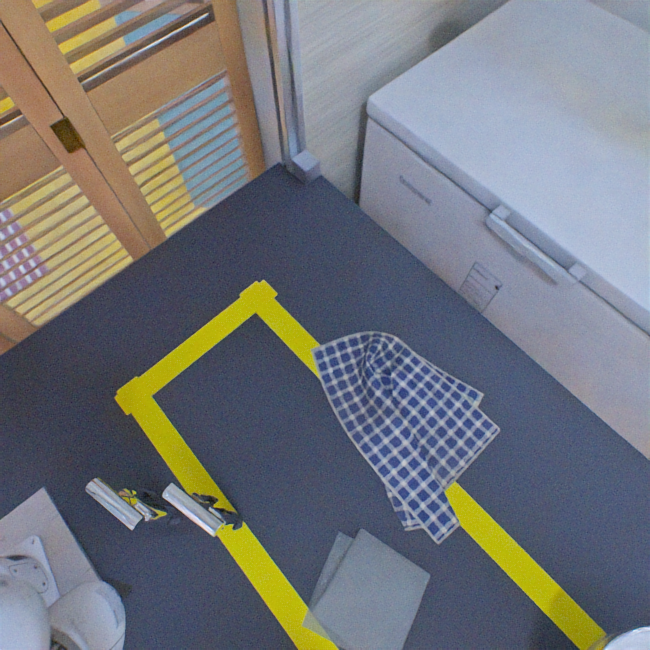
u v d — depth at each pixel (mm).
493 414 655
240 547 594
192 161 1570
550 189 863
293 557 588
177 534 602
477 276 1082
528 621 554
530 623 554
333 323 718
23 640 168
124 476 633
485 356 690
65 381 691
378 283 744
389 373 682
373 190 1202
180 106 1355
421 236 1163
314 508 611
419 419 646
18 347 715
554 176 875
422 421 646
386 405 639
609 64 990
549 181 871
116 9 677
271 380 684
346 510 609
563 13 1060
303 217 800
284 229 791
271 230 791
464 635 550
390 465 618
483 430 645
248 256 771
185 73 816
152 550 595
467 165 891
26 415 671
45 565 578
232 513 568
